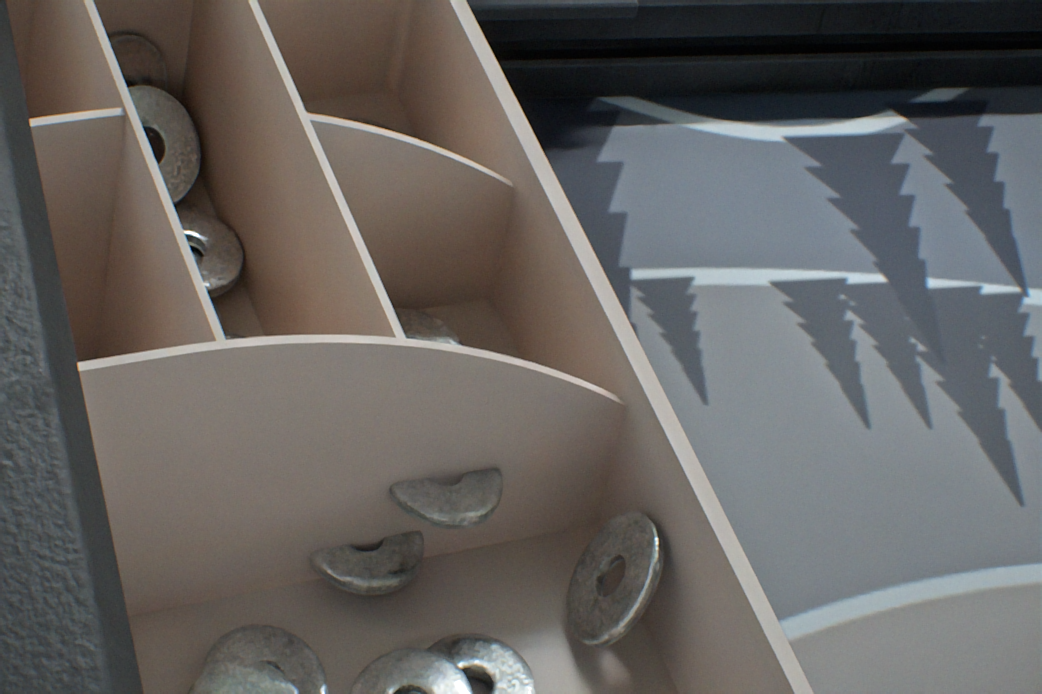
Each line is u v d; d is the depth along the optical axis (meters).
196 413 0.656
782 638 0.664
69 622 0.100
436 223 0.752
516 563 0.717
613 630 0.690
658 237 1.171
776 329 1.151
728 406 1.118
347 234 0.691
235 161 0.757
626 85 1.217
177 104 0.774
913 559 1.086
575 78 1.208
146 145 0.685
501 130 0.759
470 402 0.688
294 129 0.716
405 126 0.811
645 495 0.706
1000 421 1.142
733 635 0.673
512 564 0.717
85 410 0.109
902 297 1.177
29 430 0.105
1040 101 1.275
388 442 0.685
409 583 0.706
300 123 0.712
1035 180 1.240
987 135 1.253
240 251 0.756
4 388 0.106
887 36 1.250
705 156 1.208
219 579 0.689
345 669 0.686
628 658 0.705
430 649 0.690
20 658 0.099
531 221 0.748
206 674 0.668
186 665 0.678
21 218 0.112
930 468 1.118
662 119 1.218
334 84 0.810
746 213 1.191
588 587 0.703
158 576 0.680
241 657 0.678
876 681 1.044
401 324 0.750
